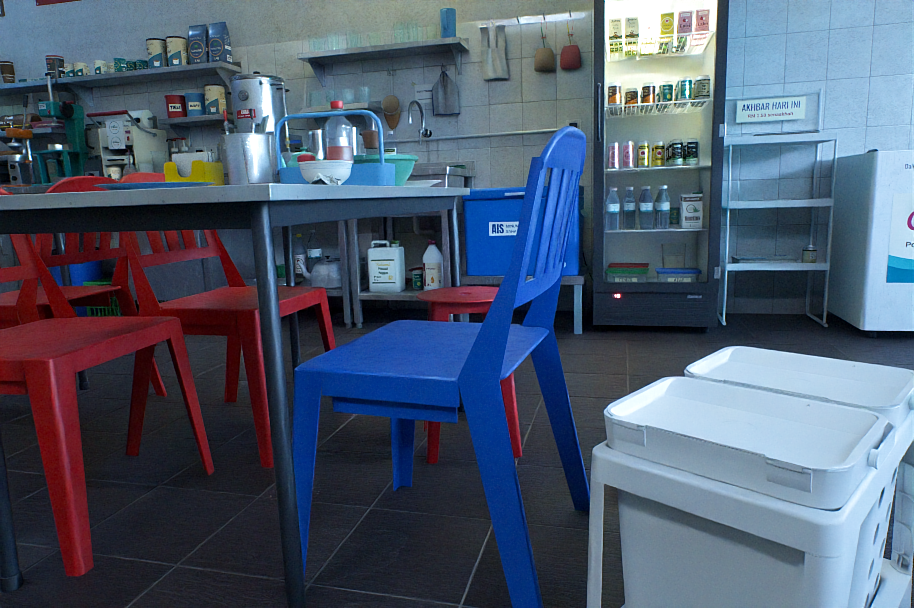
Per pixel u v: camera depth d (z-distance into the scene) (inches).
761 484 27.65
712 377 38.67
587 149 143.38
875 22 125.00
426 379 38.93
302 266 144.65
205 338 134.20
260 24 158.64
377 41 151.64
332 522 55.44
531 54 142.97
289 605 40.32
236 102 147.24
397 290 137.99
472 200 129.62
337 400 41.89
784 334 119.55
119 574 48.69
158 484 64.27
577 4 138.64
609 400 85.27
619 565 47.59
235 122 149.00
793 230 135.27
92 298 91.52
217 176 62.24
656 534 32.52
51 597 46.10
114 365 113.78
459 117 149.68
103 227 39.65
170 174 62.12
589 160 143.68
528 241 36.68
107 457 71.72
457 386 38.23
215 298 75.99
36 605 45.23
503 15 143.08
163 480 65.17
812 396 34.81
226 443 74.68
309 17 155.01
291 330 87.08
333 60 151.66
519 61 143.94
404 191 55.79
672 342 116.34
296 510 39.77
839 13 126.31
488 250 128.85
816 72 129.10
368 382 40.35
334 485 62.65
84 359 50.62
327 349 84.05
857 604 36.12
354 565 48.82
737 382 37.66
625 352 110.32
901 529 41.30
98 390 98.41
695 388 37.58
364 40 152.43
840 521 25.42
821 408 33.09
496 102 146.84
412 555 49.90
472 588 45.44
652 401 36.86
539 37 141.90
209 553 51.20
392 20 149.83
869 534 35.04
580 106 142.17
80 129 170.12
